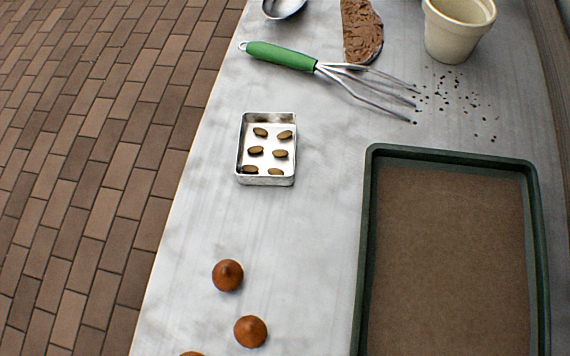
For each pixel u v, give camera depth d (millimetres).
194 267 534
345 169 598
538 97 658
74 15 2111
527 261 487
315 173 596
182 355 457
